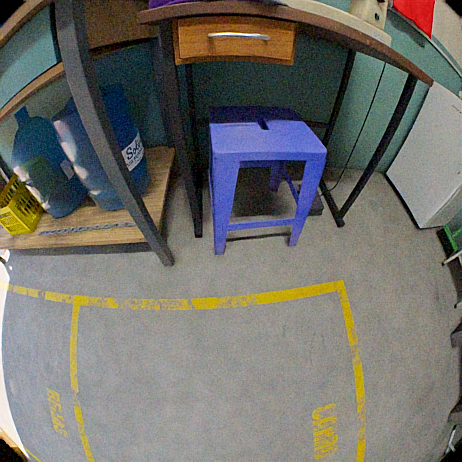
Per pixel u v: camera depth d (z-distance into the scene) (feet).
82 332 1.747
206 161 3.269
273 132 1.491
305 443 1.126
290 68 1.946
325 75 1.985
